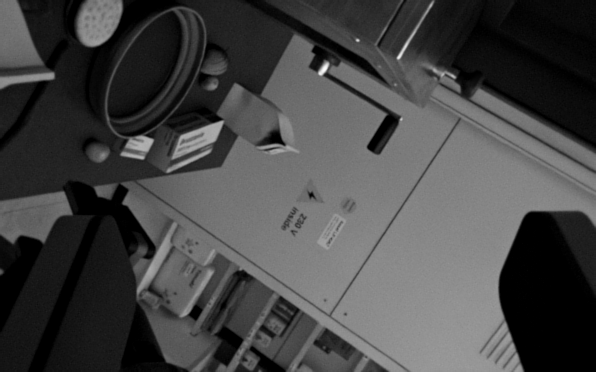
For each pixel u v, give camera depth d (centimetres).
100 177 70.9
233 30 80.6
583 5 72.5
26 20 45.0
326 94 122.6
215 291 277.1
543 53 71.8
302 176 126.3
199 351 275.3
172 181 136.2
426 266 120.4
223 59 73.7
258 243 131.4
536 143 108.8
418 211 119.6
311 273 128.3
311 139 124.8
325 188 125.1
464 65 77.6
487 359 118.7
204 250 267.4
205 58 73.3
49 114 54.5
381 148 76.5
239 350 276.8
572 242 6.8
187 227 136.4
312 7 28.2
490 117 110.7
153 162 79.1
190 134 78.4
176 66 70.1
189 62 70.3
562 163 107.8
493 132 110.8
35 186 59.4
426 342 122.2
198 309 309.4
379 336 125.2
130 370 29.4
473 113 111.6
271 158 128.1
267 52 98.2
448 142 116.2
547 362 7.0
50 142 57.3
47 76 30.3
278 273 130.7
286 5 34.9
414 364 123.5
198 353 273.3
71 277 6.5
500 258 115.7
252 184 130.1
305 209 127.0
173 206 136.9
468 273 117.9
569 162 107.4
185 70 70.8
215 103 90.6
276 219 129.4
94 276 7.0
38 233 236.2
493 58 76.4
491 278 116.7
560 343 6.7
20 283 6.9
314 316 129.2
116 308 7.8
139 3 57.0
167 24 63.4
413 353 123.3
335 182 124.2
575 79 73.7
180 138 76.1
